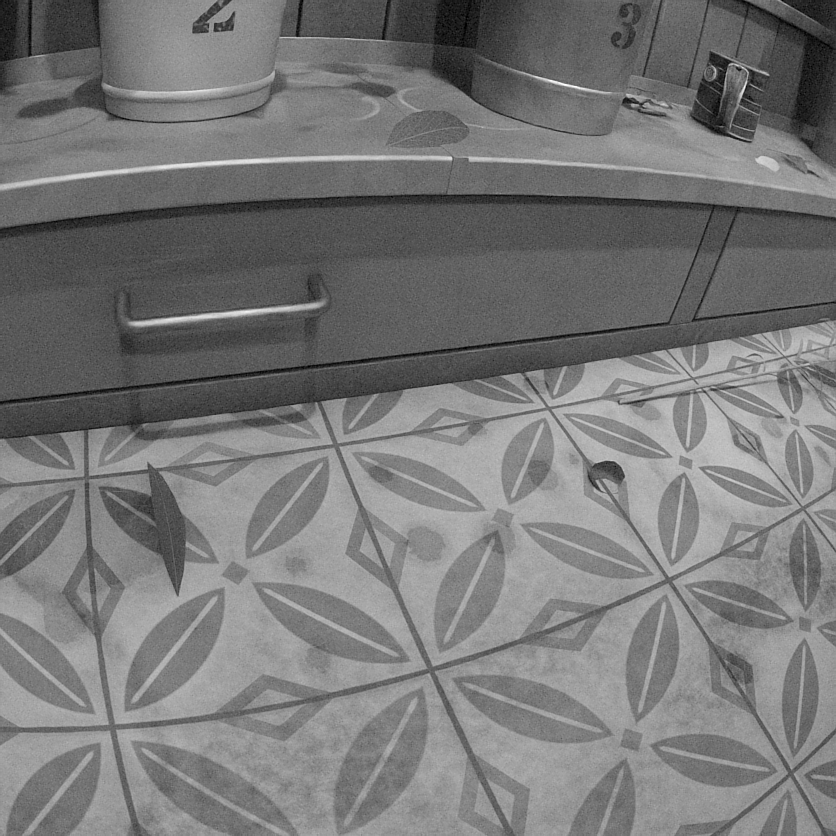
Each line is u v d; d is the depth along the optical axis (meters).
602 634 0.382
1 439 0.430
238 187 0.376
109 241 0.375
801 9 0.852
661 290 0.605
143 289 0.406
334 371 0.516
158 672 0.317
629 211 0.522
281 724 0.307
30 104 0.441
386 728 0.315
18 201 0.320
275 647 0.348
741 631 0.385
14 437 0.436
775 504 0.497
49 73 0.506
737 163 0.590
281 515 0.432
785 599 0.409
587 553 0.439
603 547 0.445
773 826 0.247
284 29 0.579
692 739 0.313
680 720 0.326
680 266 0.594
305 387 0.516
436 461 0.496
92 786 0.244
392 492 0.465
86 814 0.227
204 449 0.468
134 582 0.364
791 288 0.711
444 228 0.467
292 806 0.265
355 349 0.508
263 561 0.398
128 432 0.467
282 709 0.315
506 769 0.298
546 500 0.477
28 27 0.468
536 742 0.314
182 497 0.428
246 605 0.369
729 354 0.691
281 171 0.380
